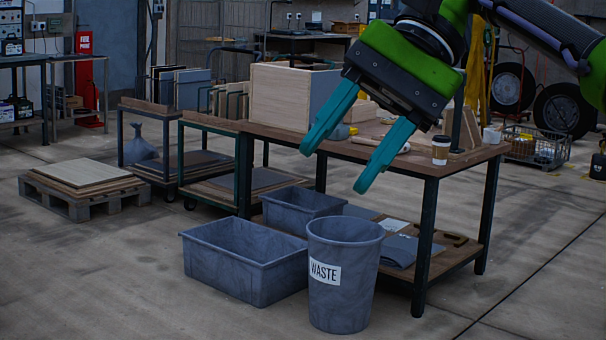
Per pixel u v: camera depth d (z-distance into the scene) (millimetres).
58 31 6494
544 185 5566
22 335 2746
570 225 4574
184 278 3448
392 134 564
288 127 3498
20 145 5974
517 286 3556
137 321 2966
